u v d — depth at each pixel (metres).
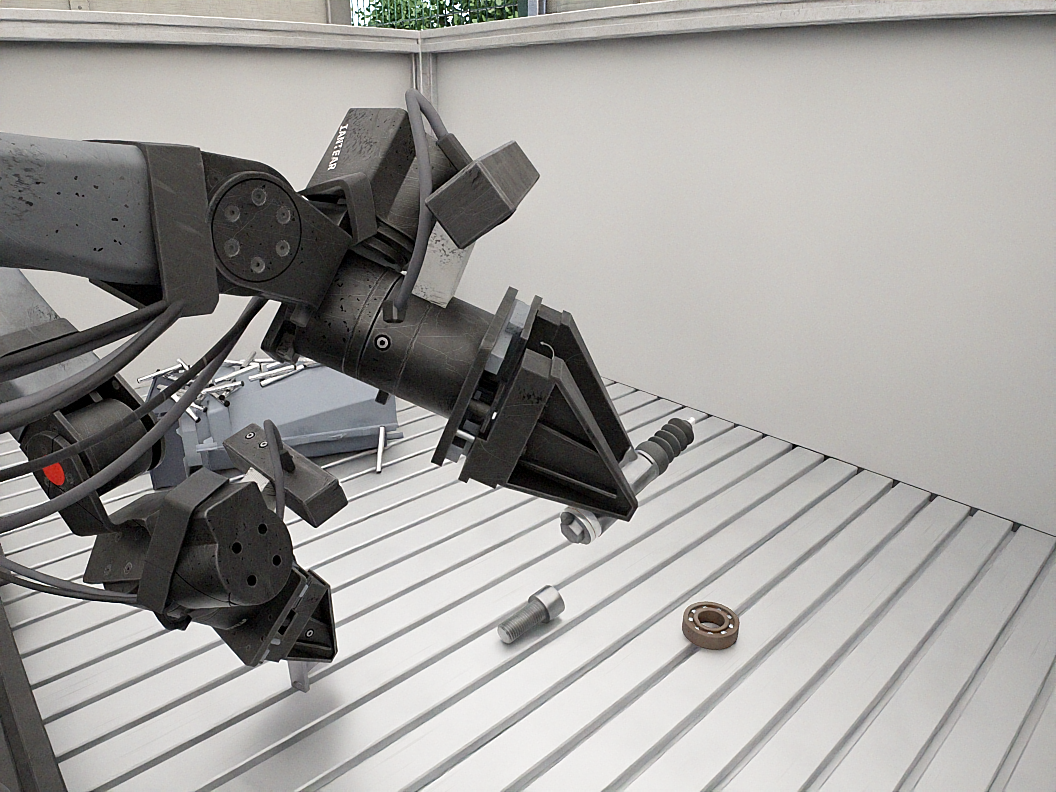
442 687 0.604
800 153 0.932
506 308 0.382
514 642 0.657
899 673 0.627
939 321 0.856
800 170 0.938
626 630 0.673
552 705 0.586
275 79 1.260
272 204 0.298
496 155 0.326
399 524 0.843
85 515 0.432
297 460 0.520
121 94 1.102
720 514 0.866
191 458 0.937
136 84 1.113
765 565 0.769
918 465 0.919
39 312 0.461
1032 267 0.768
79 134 1.079
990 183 0.778
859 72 0.851
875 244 0.890
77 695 0.585
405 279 0.344
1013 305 0.792
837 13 0.814
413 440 1.055
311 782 0.515
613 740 0.553
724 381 1.112
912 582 0.758
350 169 0.359
